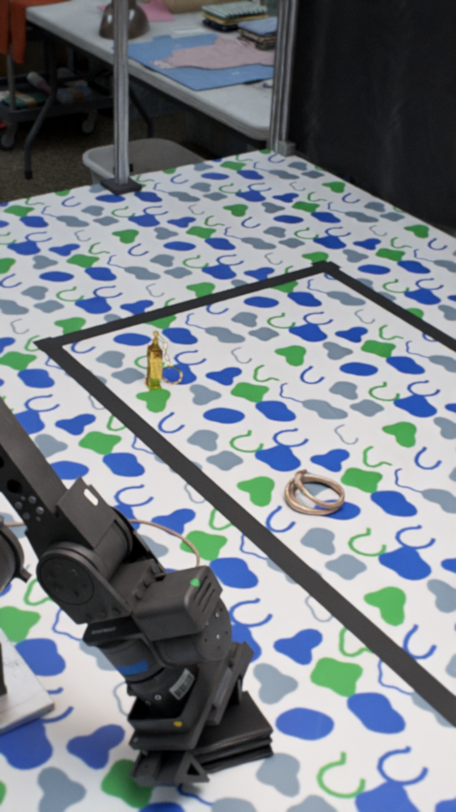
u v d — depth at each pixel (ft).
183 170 7.492
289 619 3.969
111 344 5.520
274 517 4.446
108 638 3.110
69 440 4.819
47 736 3.483
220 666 3.317
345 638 3.903
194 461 4.735
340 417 5.073
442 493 4.633
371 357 5.538
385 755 3.486
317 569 4.199
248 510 4.475
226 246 6.530
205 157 16.099
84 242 6.481
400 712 3.635
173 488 4.572
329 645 3.871
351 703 3.657
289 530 4.383
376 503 4.555
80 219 6.748
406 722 3.601
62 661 3.748
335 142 7.513
